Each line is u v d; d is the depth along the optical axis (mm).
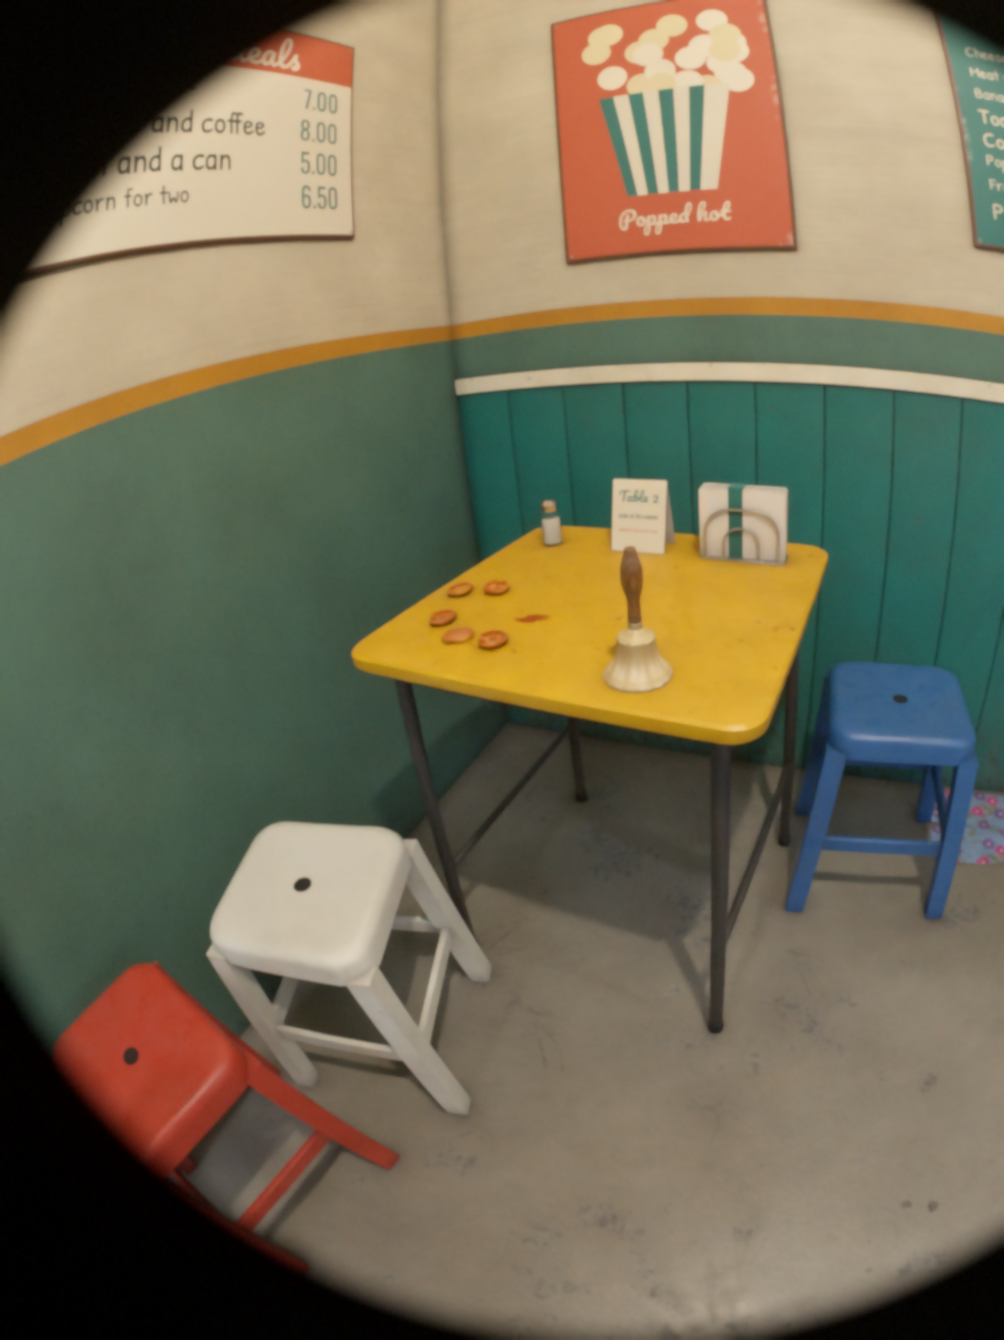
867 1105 818
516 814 1600
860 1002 1022
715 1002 960
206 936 903
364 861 858
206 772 932
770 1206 673
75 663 666
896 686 1191
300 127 781
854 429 1235
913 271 1032
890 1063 886
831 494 1320
